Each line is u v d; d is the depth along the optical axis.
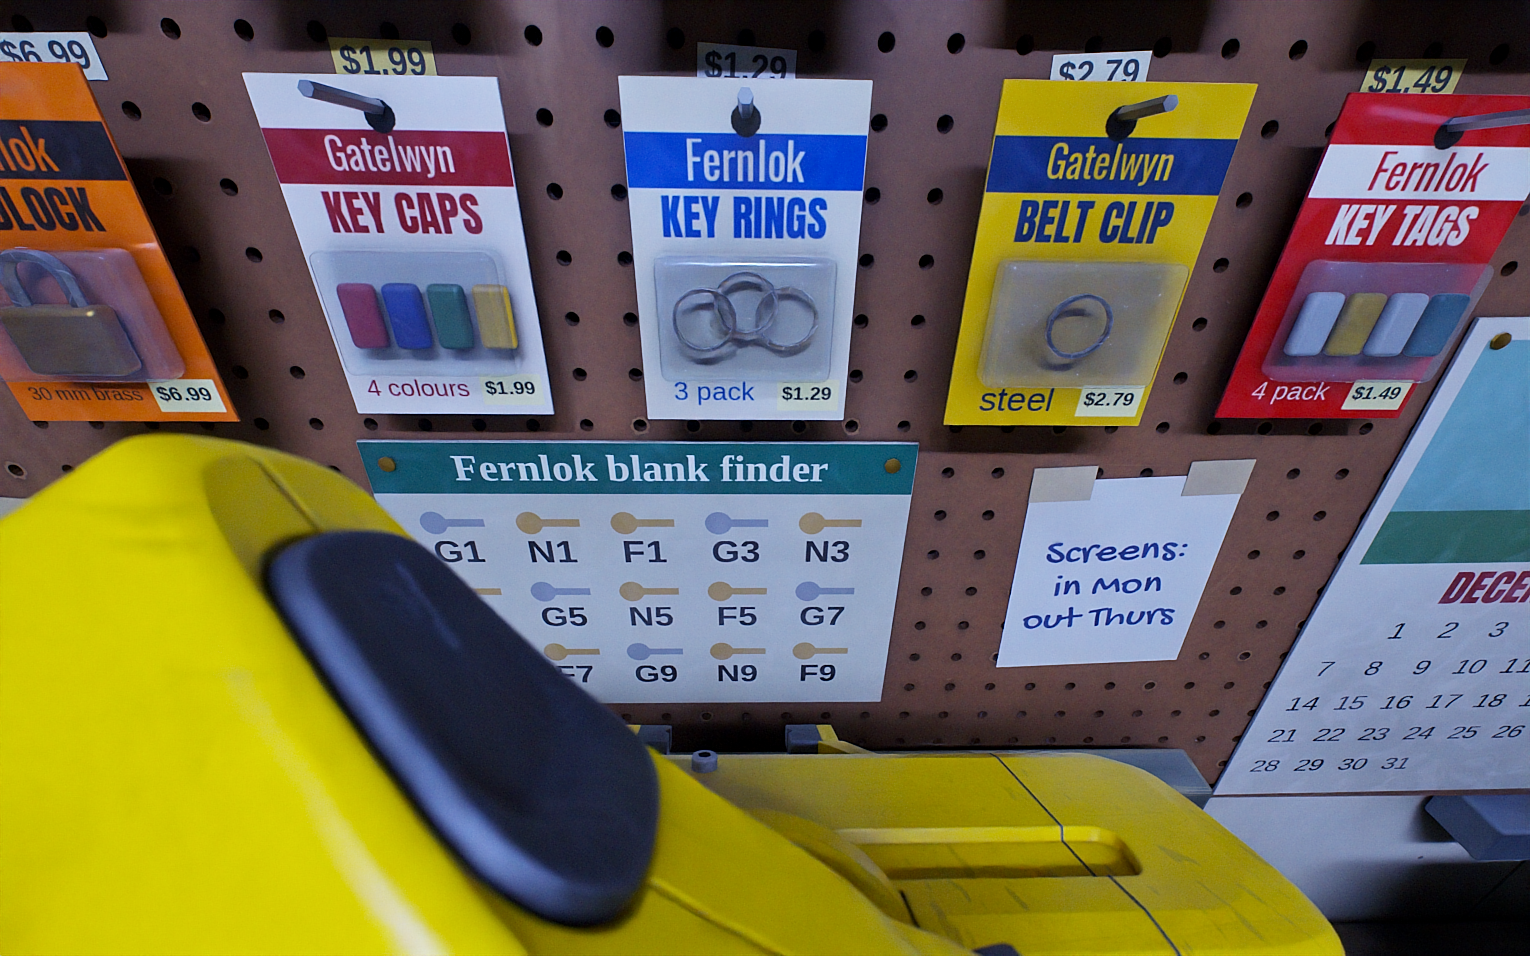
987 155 0.241
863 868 0.090
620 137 0.236
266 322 0.268
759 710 0.392
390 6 0.215
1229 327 0.277
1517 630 0.366
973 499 0.318
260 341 0.271
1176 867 0.104
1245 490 0.319
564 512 0.314
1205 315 0.274
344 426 0.292
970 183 0.246
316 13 0.216
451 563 0.328
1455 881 0.544
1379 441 0.306
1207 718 0.403
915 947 0.050
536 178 0.242
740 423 0.300
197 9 0.215
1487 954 0.544
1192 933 0.088
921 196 0.248
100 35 0.220
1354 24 0.223
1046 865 0.109
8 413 0.285
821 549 0.328
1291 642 0.372
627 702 0.381
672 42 0.226
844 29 0.221
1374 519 0.325
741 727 0.399
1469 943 0.551
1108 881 0.100
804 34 0.221
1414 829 0.504
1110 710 0.398
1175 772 0.362
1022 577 0.343
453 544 0.322
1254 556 0.341
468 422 0.292
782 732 0.402
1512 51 0.228
